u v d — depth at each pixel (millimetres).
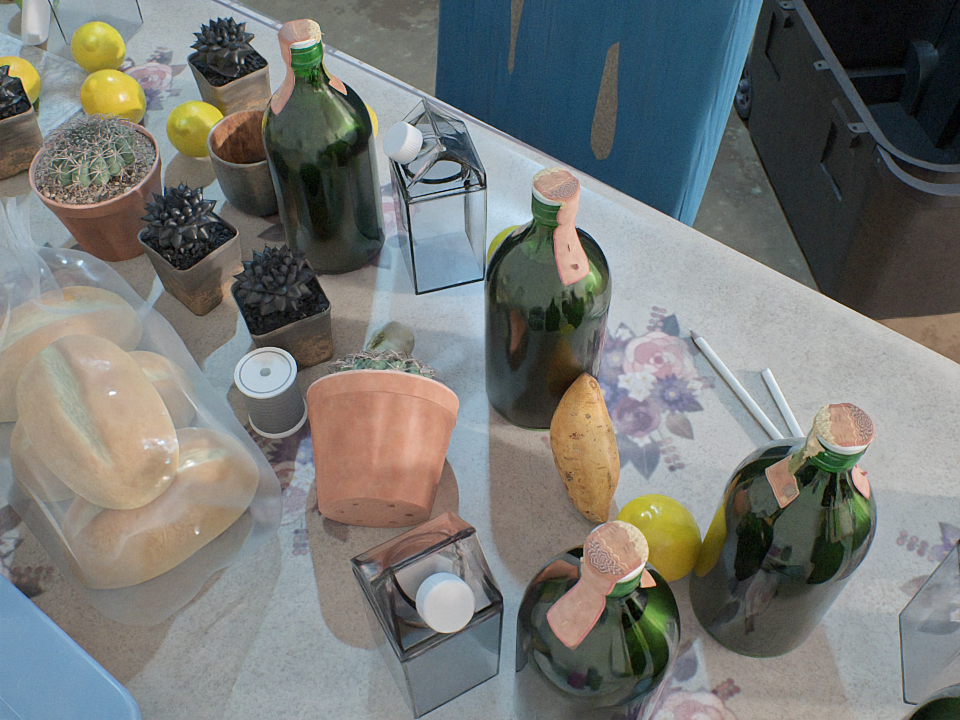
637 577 496
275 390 772
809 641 708
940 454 802
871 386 841
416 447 711
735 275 910
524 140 1410
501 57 1362
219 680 695
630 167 1262
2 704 577
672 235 940
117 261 941
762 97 2114
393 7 2568
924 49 2198
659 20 1107
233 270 891
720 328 884
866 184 1678
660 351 870
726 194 2132
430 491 721
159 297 913
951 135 2177
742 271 911
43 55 1136
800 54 1860
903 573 739
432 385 727
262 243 954
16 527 769
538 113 1346
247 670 699
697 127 1144
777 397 830
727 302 898
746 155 2208
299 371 859
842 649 704
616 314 896
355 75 1093
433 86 2365
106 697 581
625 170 1275
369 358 776
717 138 1166
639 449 809
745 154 2210
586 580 502
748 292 900
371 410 707
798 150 1951
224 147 961
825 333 871
